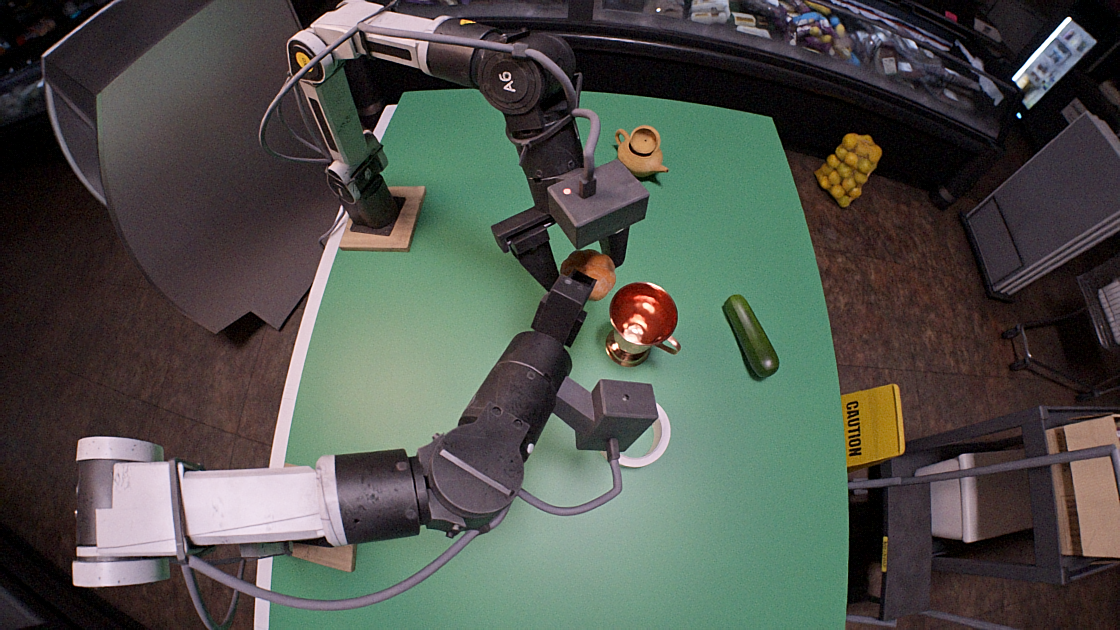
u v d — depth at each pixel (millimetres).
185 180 872
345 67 1671
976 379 1522
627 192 304
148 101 657
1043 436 593
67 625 693
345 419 595
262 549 350
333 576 496
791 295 695
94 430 1322
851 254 1791
